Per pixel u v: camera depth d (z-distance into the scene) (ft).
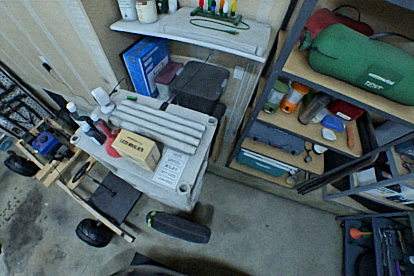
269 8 2.361
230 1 2.480
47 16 2.299
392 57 1.419
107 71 3.140
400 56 1.407
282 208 5.645
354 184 3.879
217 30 2.242
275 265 4.657
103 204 4.707
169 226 3.211
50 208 4.994
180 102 3.619
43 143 3.961
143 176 1.712
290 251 4.885
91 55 2.853
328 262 4.699
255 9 2.455
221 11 2.454
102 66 3.047
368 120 2.762
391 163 3.001
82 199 4.527
